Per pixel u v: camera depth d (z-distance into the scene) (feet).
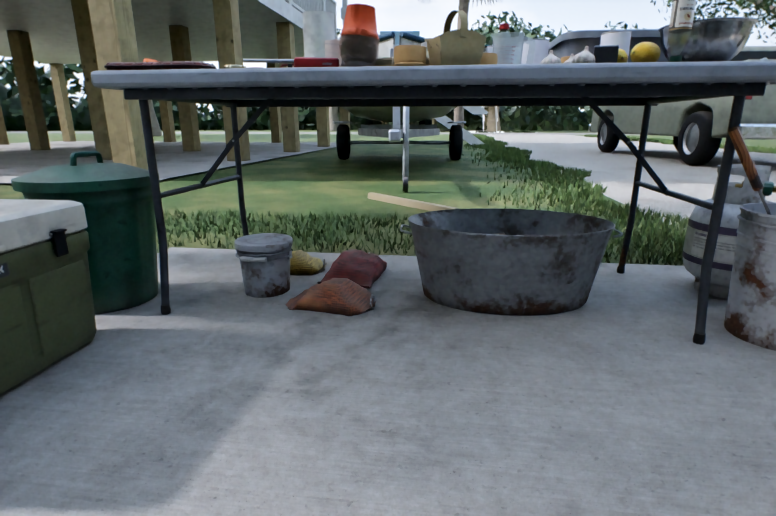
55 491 2.599
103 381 3.716
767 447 2.960
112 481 2.674
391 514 2.450
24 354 3.600
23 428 3.138
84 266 4.137
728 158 4.002
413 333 4.579
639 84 3.884
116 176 4.780
